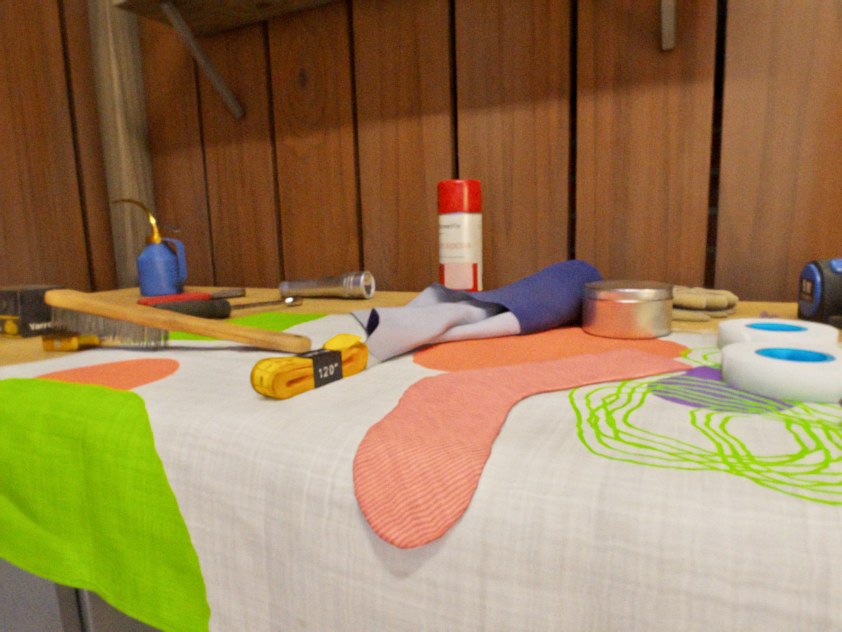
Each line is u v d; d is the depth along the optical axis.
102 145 1.223
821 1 0.674
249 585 0.297
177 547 0.319
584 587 0.214
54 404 0.380
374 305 0.796
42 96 1.105
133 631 0.538
